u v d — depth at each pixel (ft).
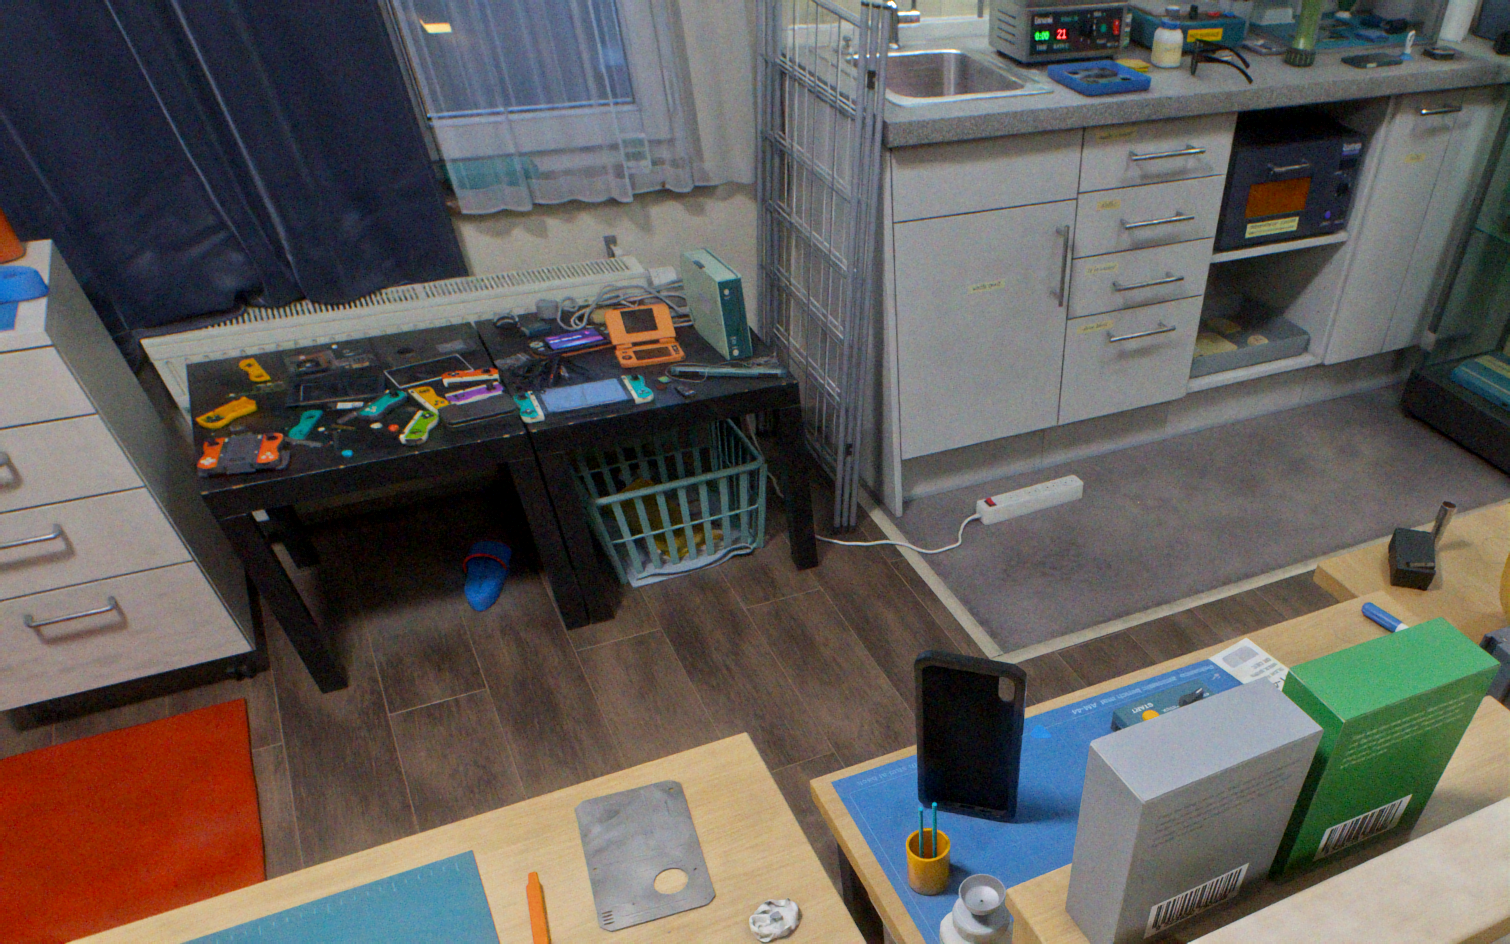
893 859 2.798
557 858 2.868
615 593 7.723
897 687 7.184
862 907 3.281
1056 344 8.197
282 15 6.007
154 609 6.233
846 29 7.532
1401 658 1.670
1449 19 8.644
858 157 6.460
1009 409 8.407
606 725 6.783
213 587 6.351
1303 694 1.627
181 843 5.933
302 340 6.895
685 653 7.307
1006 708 2.614
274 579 6.197
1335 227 8.860
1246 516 8.901
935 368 7.822
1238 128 8.310
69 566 5.866
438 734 6.649
